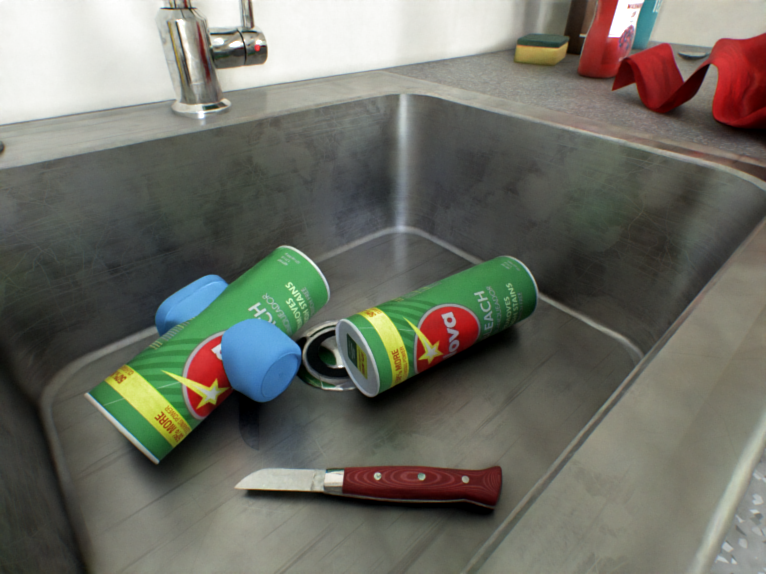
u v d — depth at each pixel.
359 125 0.478
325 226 0.503
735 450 0.122
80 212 0.332
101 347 0.384
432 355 0.338
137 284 0.384
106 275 0.363
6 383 0.300
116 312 0.381
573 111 0.436
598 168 0.376
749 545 0.106
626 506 0.110
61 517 0.257
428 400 0.349
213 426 0.326
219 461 0.303
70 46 0.377
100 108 0.412
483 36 0.722
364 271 0.496
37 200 0.311
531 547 0.102
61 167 0.313
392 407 0.343
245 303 0.320
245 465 0.301
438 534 0.266
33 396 0.334
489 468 0.282
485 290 0.365
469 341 0.360
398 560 0.254
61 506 0.267
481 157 0.462
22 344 0.331
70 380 0.359
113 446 0.311
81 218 0.334
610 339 0.411
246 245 0.442
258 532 0.265
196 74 0.372
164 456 0.288
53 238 0.327
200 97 0.383
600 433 0.128
